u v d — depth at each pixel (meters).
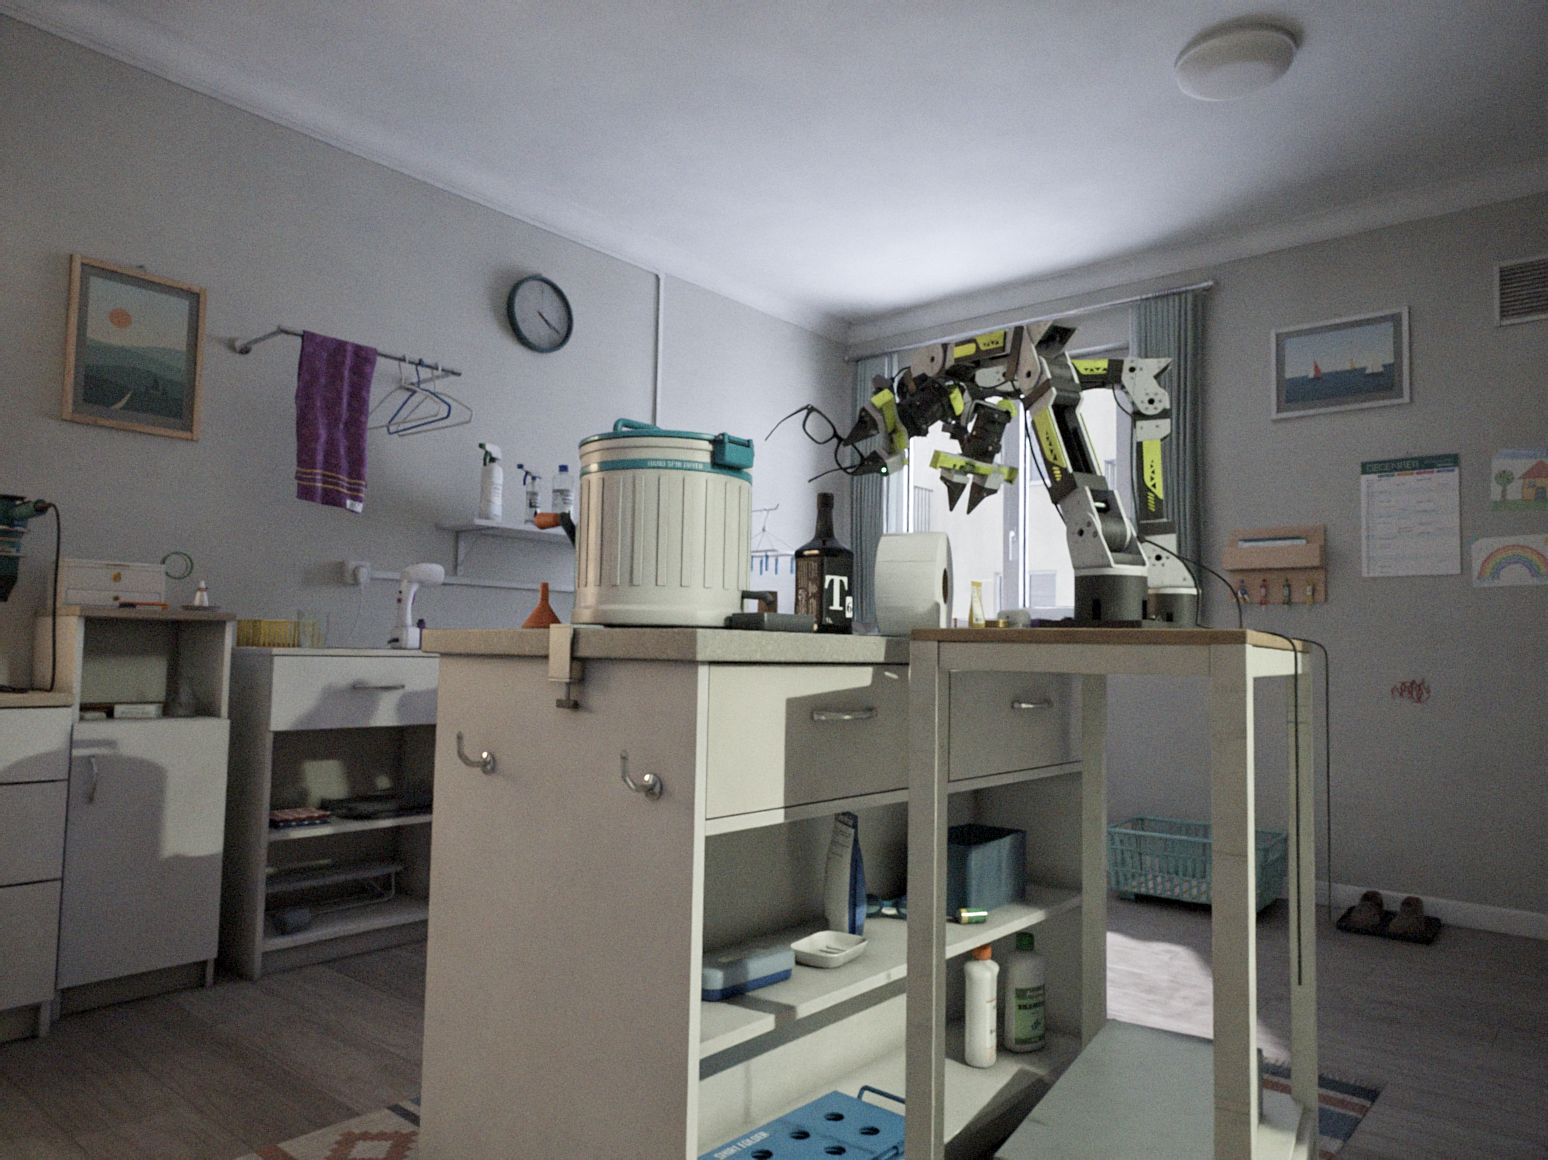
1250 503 4.083
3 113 2.661
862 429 1.688
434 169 3.585
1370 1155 1.881
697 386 4.570
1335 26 2.778
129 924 2.519
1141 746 4.303
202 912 2.645
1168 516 4.219
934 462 1.820
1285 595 3.951
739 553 1.486
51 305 2.729
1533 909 3.434
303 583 3.217
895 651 1.556
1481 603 3.576
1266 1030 2.505
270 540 3.143
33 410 2.693
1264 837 3.893
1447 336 3.689
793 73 3.049
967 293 4.863
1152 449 1.721
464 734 1.569
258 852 2.752
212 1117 1.939
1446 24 2.761
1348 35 2.816
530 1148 1.409
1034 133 3.370
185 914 2.614
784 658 1.358
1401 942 3.327
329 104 3.253
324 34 2.904
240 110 3.109
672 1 2.723
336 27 2.870
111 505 2.823
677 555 1.422
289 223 3.212
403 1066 2.188
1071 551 1.402
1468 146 3.405
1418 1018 2.615
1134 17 2.754
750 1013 1.366
